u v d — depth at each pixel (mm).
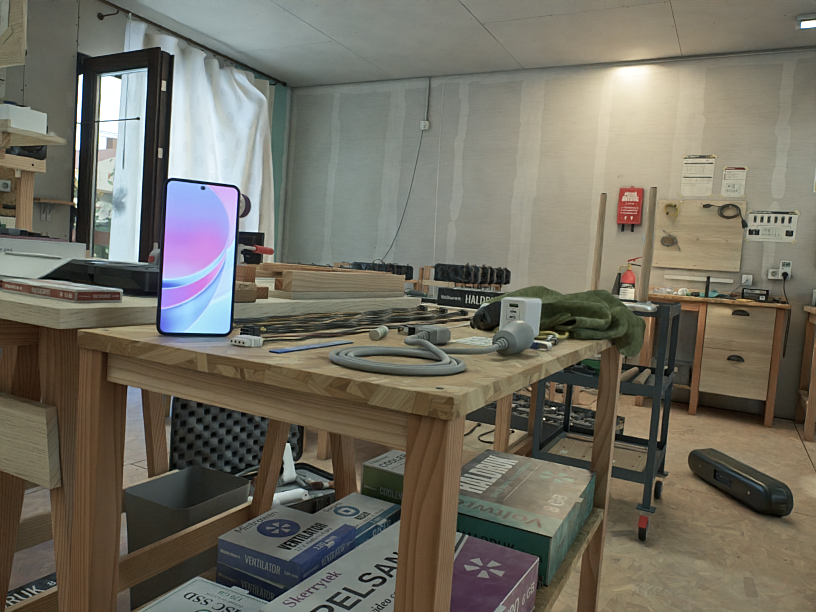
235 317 879
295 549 779
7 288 780
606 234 4876
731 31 4082
